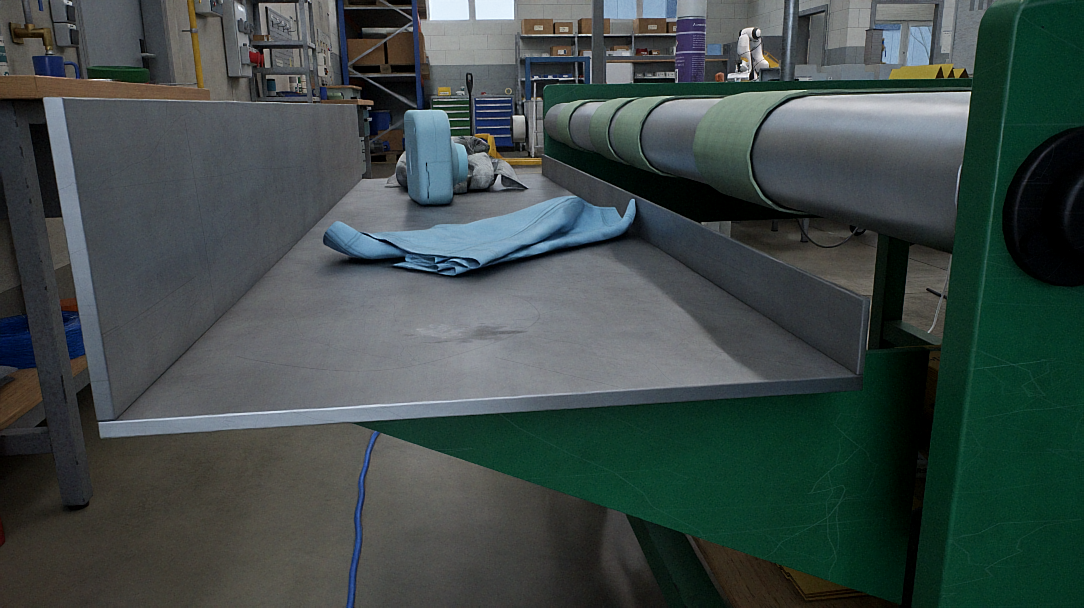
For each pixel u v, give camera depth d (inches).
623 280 22.57
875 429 17.15
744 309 19.19
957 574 12.95
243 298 21.25
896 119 14.24
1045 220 11.24
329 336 17.56
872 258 157.93
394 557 56.11
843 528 17.68
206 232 18.46
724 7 557.66
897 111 14.40
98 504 64.49
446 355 16.07
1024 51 10.89
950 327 12.44
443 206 40.02
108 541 58.90
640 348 16.29
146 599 51.81
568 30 531.20
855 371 14.50
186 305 16.79
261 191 24.35
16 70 96.48
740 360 15.42
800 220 209.43
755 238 183.33
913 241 14.63
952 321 12.38
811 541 17.66
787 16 58.62
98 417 12.93
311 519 61.52
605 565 54.67
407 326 18.25
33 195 57.69
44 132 73.76
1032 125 11.17
